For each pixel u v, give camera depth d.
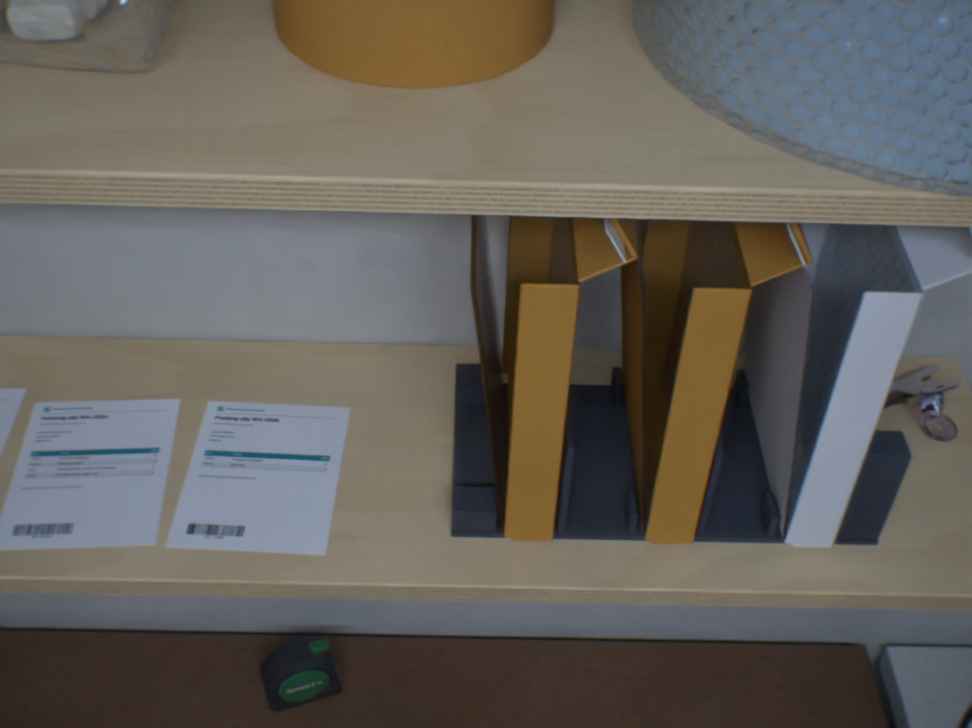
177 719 1.128
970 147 0.478
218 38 0.578
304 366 0.930
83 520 0.809
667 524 0.786
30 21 0.546
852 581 0.791
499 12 0.536
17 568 0.778
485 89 0.549
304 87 0.546
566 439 0.757
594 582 0.784
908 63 0.476
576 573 0.789
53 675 1.160
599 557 0.799
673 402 0.710
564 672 1.179
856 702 1.163
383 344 0.952
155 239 0.887
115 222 0.876
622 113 0.537
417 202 0.500
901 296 0.654
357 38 0.534
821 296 0.830
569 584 0.782
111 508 0.818
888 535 0.821
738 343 0.678
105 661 1.173
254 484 0.838
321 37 0.543
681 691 1.167
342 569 0.786
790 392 0.735
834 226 0.805
